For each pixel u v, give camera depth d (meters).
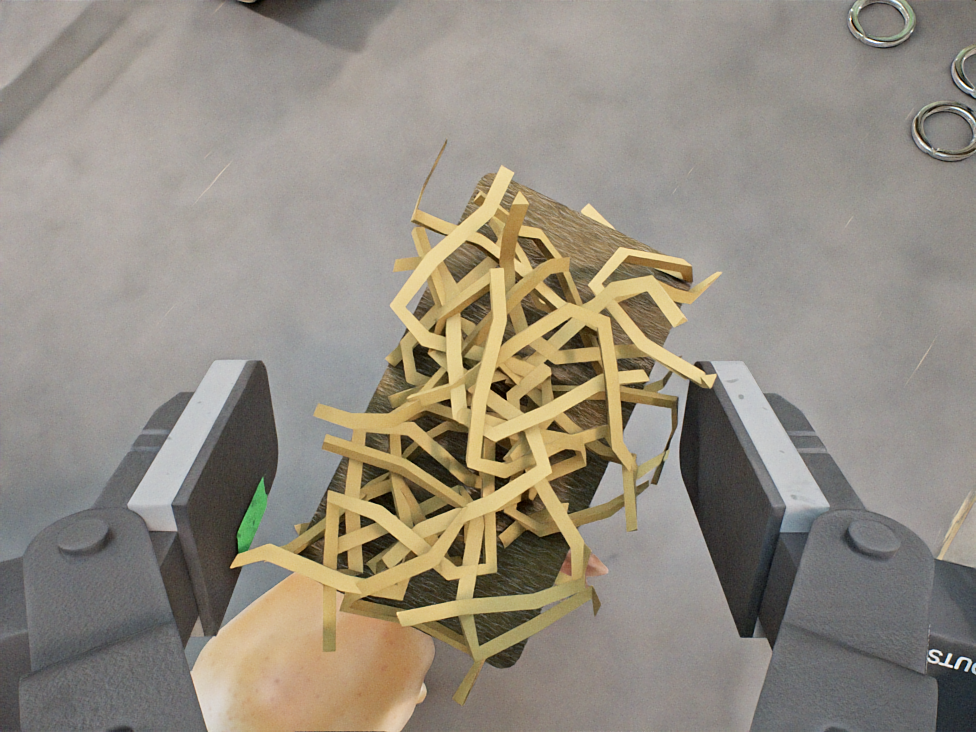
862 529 0.082
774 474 0.094
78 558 0.080
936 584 0.084
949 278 0.331
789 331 0.329
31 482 0.336
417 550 0.109
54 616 0.074
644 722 0.288
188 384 0.344
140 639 0.065
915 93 0.359
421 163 0.370
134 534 0.084
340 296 0.352
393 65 0.388
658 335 0.135
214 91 0.392
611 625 0.299
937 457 0.309
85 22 0.413
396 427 0.117
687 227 0.348
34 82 0.403
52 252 0.371
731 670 0.291
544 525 0.123
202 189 0.375
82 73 0.403
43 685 0.061
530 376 0.119
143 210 0.374
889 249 0.337
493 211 0.117
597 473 0.133
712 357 0.329
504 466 0.109
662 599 0.301
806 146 0.355
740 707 0.287
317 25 0.400
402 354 0.127
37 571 0.079
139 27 0.409
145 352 0.351
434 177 0.367
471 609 0.106
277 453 0.130
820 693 0.061
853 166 0.350
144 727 0.058
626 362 0.135
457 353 0.113
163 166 0.381
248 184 0.374
